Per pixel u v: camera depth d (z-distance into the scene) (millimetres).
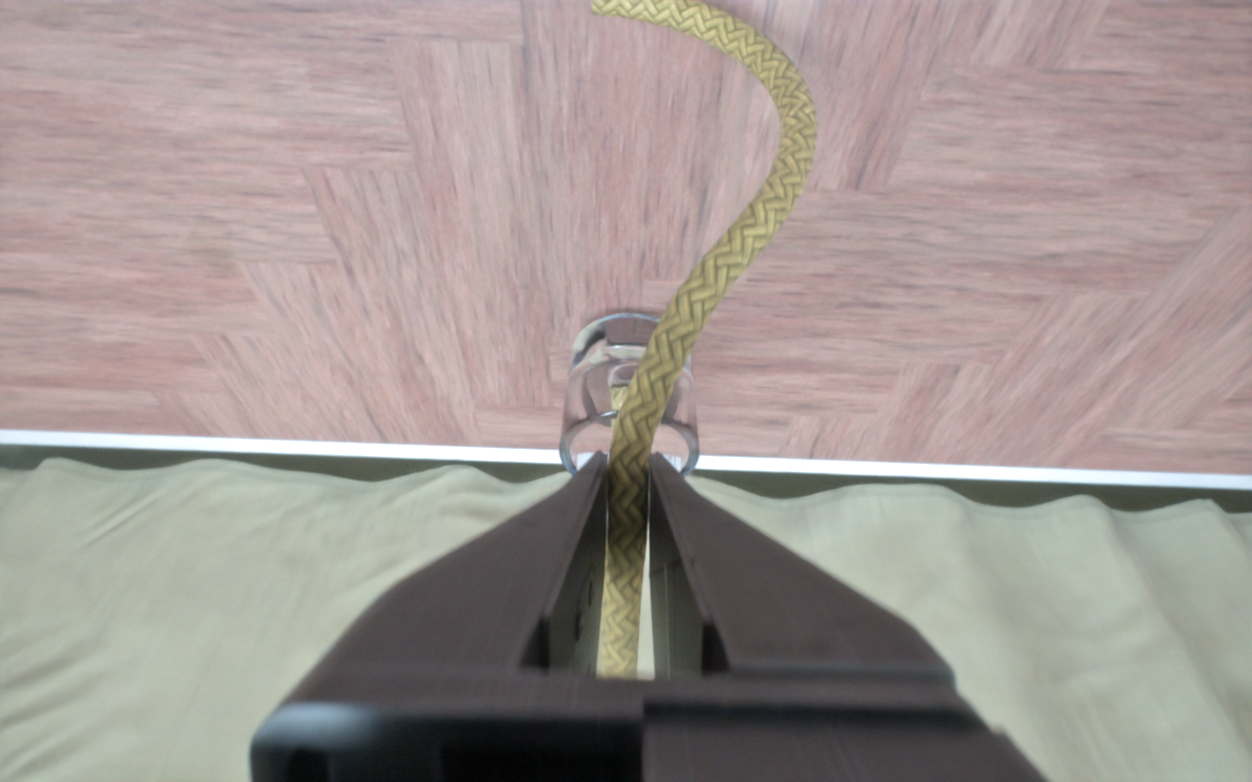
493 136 208
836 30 180
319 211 232
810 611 60
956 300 259
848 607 61
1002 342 277
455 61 189
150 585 315
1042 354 283
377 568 333
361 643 53
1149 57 184
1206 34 179
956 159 211
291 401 322
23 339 290
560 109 200
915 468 361
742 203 225
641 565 122
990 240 236
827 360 289
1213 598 350
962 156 210
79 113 205
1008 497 478
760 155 211
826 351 284
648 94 196
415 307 269
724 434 336
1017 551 370
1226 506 475
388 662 50
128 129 209
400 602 61
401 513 356
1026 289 254
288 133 208
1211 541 365
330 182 222
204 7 179
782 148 134
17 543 337
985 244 237
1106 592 343
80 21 183
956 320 268
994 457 347
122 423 340
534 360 293
